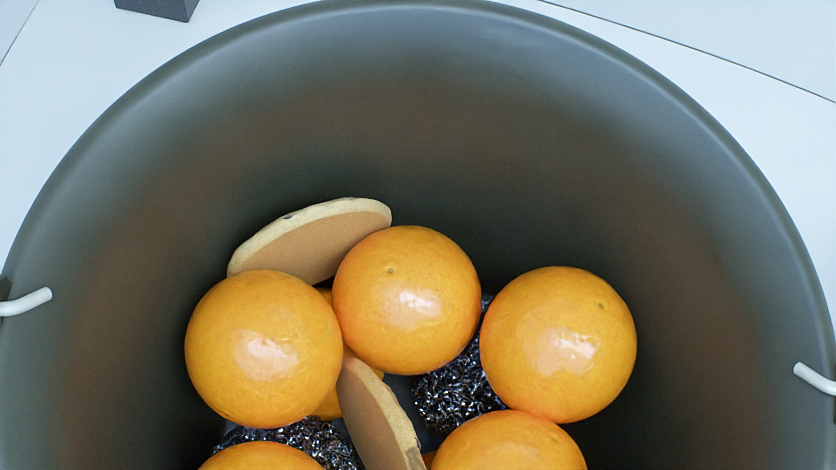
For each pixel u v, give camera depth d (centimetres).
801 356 27.2
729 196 30.0
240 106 31.1
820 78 59.9
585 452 43.5
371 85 33.2
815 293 27.5
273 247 36.7
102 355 29.5
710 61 61.8
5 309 23.7
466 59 32.4
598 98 31.9
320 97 32.9
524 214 39.8
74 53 56.6
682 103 30.5
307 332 34.5
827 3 52.1
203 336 34.2
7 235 50.1
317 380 34.8
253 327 33.7
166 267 33.6
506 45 31.9
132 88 28.5
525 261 42.8
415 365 37.7
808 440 25.7
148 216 30.5
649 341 36.8
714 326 31.8
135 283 31.5
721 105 60.0
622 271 37.1
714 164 30.2
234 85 30.4
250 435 39.2
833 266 55.0
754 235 29.4
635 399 38.4
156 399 35.6
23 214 50.8
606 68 31.3
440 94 34.0
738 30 58.5
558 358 33.6
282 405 34.2
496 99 33.8
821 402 25.9
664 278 34.5
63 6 58.4
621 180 33.8
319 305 36.0
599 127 32.6
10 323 24.4
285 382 33.8
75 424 26.4
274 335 33.7
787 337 27.9
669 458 34.2
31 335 25.0
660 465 34.9
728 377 30.8
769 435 27.3
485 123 35.3
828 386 25.3
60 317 26.4
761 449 27.5
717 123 30.3
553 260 41.1
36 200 26.3
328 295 43.1
